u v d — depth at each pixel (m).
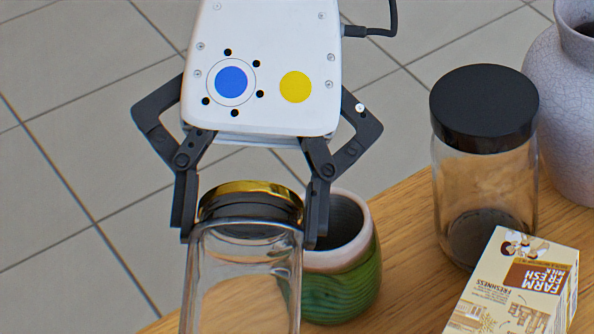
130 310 2.009
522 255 0.991
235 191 0.736
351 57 2.503
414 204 1.139
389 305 1.047
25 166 2.289
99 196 2.217
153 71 2.494
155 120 0.762
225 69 0.761
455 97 1.001
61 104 2.425
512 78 1.017
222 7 0.775
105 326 1.986
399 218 1.125
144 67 2.506
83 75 2.493
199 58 0.763
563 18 1.070
